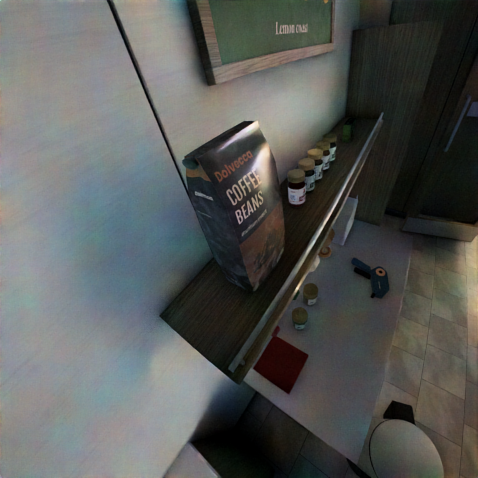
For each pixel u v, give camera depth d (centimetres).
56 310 22.9
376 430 81.6
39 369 22.6
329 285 107.1
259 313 35.2
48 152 18.0
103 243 25.8
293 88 51.8
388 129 92.5
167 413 51.7
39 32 14.3
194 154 21.8
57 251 21.4
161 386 45.7
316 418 68.3
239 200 25.0
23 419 22.1
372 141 73.9
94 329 27.9
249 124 26.1
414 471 68.3
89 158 21.4
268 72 41.4
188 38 25.3
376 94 85.8
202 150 22.2
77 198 21.6
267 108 45.5
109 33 18.3
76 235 22.7
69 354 25.6
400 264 106.4
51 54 15.5
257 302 36.8
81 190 21.7
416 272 190.8
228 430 117.3
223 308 37.2
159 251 34.1
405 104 81.4
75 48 16.7
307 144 71.1
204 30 24.6
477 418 107.4
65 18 15.2
